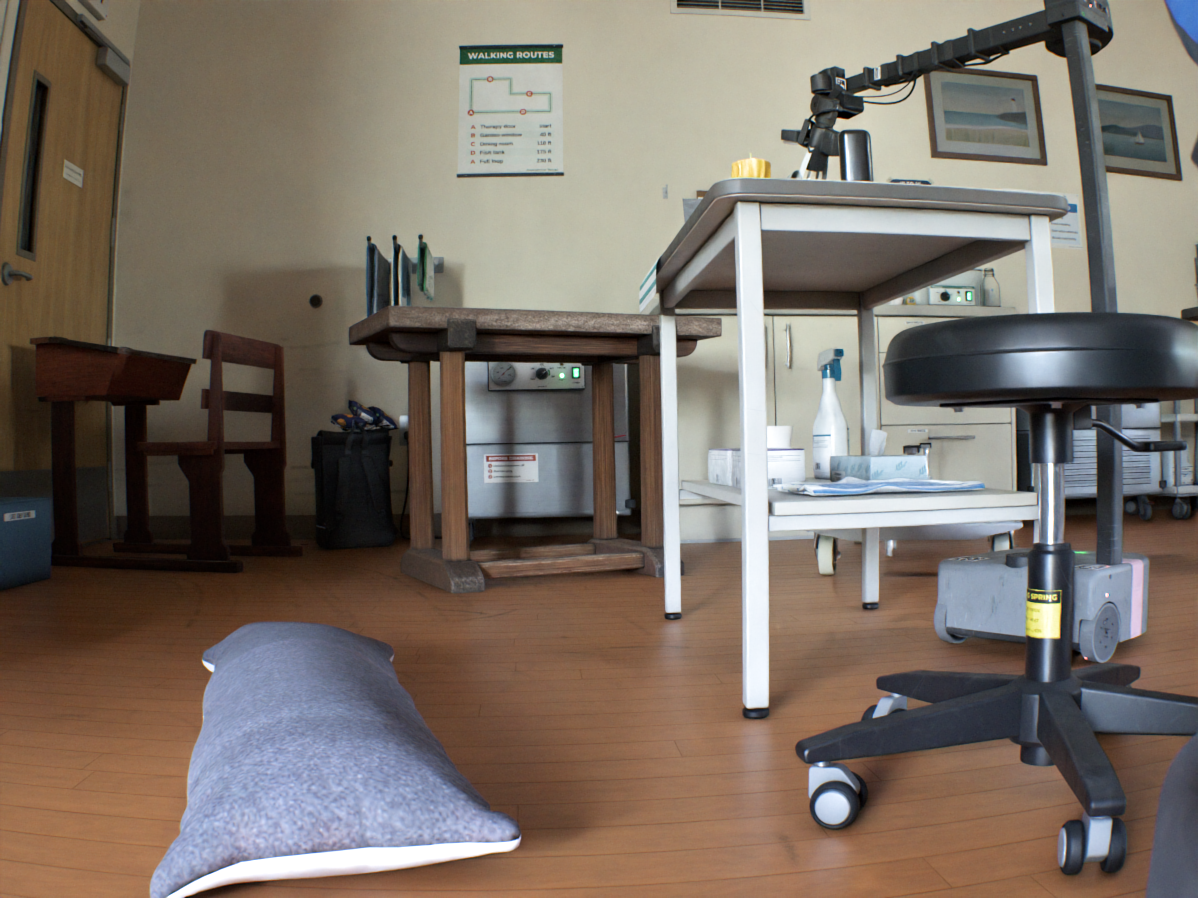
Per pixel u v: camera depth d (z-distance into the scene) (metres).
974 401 1.009
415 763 0.903
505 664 1.805
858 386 3.967
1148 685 1.410
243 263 4.328
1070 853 0.775
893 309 3.941
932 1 4.617
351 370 4.370
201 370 4.309
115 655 1.781
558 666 1.786
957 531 2.704
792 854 0.907
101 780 1.065
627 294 4.476
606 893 0.834
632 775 1.169
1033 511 1.451
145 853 0.865
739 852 0.919
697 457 3.910
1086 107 1.642
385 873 0.868
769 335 3.937
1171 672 1.472
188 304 4.305
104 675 1.609
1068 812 0.942
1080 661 1.618
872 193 1.390
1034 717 0.991
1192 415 4.117
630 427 4.474
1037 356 0.868
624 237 4.476
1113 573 1.602
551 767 1.203
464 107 4.415
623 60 4.481
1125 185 4.701
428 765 0.909
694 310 3.872
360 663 1.266
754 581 1.407
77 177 3.756
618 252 4.474
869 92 4.581
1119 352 0.848
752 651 1.406
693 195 4.504
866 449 2.293
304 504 4.348
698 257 1.782
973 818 0.959
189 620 2.206
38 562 2.762
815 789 0.985
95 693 1.479
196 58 4.307
